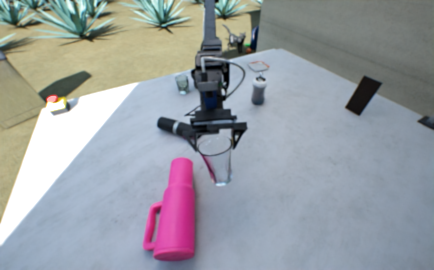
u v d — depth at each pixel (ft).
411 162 2.068
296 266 1.418
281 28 6.169
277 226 1.629
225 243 1.546
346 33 4.377
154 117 2.791
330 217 1.670
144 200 1.842
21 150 5.536
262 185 1.921
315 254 1.471
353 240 1.533
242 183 1.944
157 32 13.774
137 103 3.073
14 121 6.342
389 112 2.706
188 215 1.481
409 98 3.695
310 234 1.575
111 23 16.119
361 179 1.935
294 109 2.826
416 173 1.966
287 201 1.789
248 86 3.356
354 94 2.619
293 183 1.926
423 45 3.281
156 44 11.888
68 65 9.929
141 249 1.533
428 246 1.486
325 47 4.968
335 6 4.408
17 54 11.360
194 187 1.928
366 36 4.027
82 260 1.490
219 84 1.223
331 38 4.742
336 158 2.140
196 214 1.726
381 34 3.776
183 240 1.328
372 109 2.768
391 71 3.821
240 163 2.130
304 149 2.251
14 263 1.489
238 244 1.538
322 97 3.033
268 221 1.662
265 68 3.785
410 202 1.746
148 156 2.247
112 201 1.845
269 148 2.280
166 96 3.200
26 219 1.742
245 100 3.039
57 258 1.505
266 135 2.443
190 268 1.430
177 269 1.428
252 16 16.366
